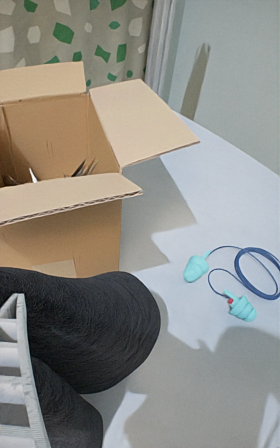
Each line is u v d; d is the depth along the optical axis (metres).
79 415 0.131
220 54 0.756
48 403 0.105
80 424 0.133
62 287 0.116
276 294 0.349
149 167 0.511
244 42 0.670
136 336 0.179
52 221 0.246
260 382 0.266
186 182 0.492
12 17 0.366
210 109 0.909
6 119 0.344
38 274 0.107
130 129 0.261
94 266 0.322
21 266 0.283
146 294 0.211
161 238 0.398
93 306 0.130
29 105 0.340
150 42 0.593
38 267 0.293
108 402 0.243
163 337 0.299
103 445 0.212
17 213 0.157
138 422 0.231
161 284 0.347
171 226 0.416
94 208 0.249
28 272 0.103
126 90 0.329
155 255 0.376
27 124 0.362
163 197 0.458
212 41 0.749
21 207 0.165
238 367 0.278
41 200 0.172
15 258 0.270
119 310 0.153
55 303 0.108
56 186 0.197
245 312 0.302
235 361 0.283
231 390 0.259
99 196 0.168
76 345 0.129
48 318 0.107
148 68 0.647
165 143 0.234
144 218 0.421
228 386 0.262
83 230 0.268
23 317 0.070
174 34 0.813
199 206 0.453
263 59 0.657
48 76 0.344
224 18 0.668
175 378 0.267
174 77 0.956
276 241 0.418
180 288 0.345
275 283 0.360
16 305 0.084
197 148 0.581
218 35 0.720
